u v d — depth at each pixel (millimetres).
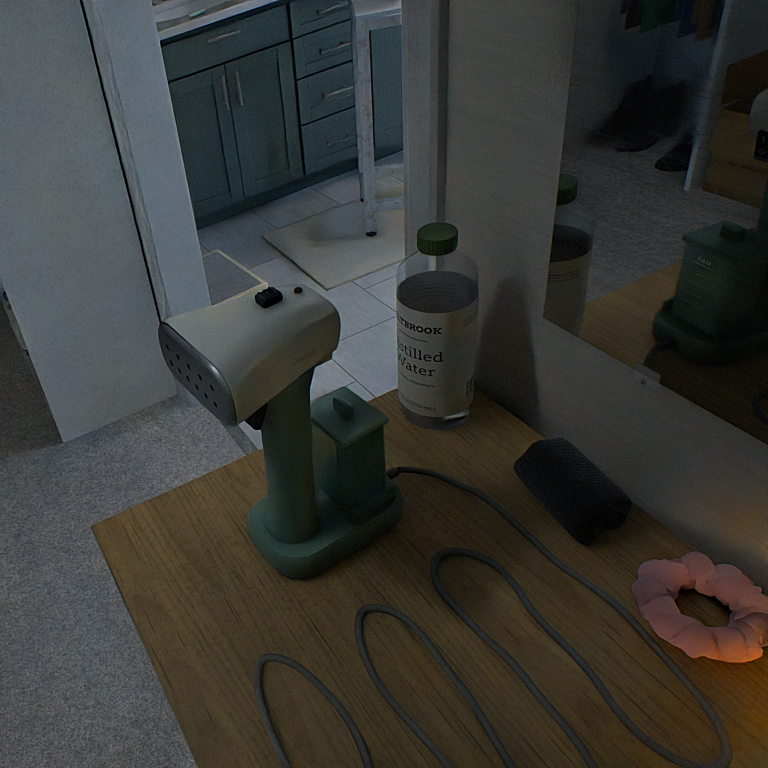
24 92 1783
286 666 633
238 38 2812
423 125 756
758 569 605
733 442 581
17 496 2207
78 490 2170
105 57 1737
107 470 2209
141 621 700
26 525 2105
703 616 589
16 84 1768
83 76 1813
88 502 2122
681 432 624
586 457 681
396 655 620
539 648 598
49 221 1968
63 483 2207
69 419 2314
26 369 2729
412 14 709
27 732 1615
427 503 734
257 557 729
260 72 2918
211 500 800
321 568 691
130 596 726
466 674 594
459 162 751
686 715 537
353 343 2423
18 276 2015
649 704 548
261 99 2976
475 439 785
